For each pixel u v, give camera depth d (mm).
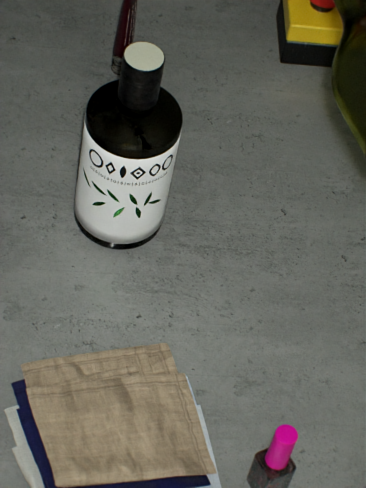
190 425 1117
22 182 1251
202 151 1303
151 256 1222
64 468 1054
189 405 1129
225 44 1392
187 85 1351
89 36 1372
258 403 1148
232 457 1114
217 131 1321
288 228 1263
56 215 1234
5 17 1372
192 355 1167
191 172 1286
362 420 1152
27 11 1381
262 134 1327
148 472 1071
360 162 1323
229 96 1350
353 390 1168
